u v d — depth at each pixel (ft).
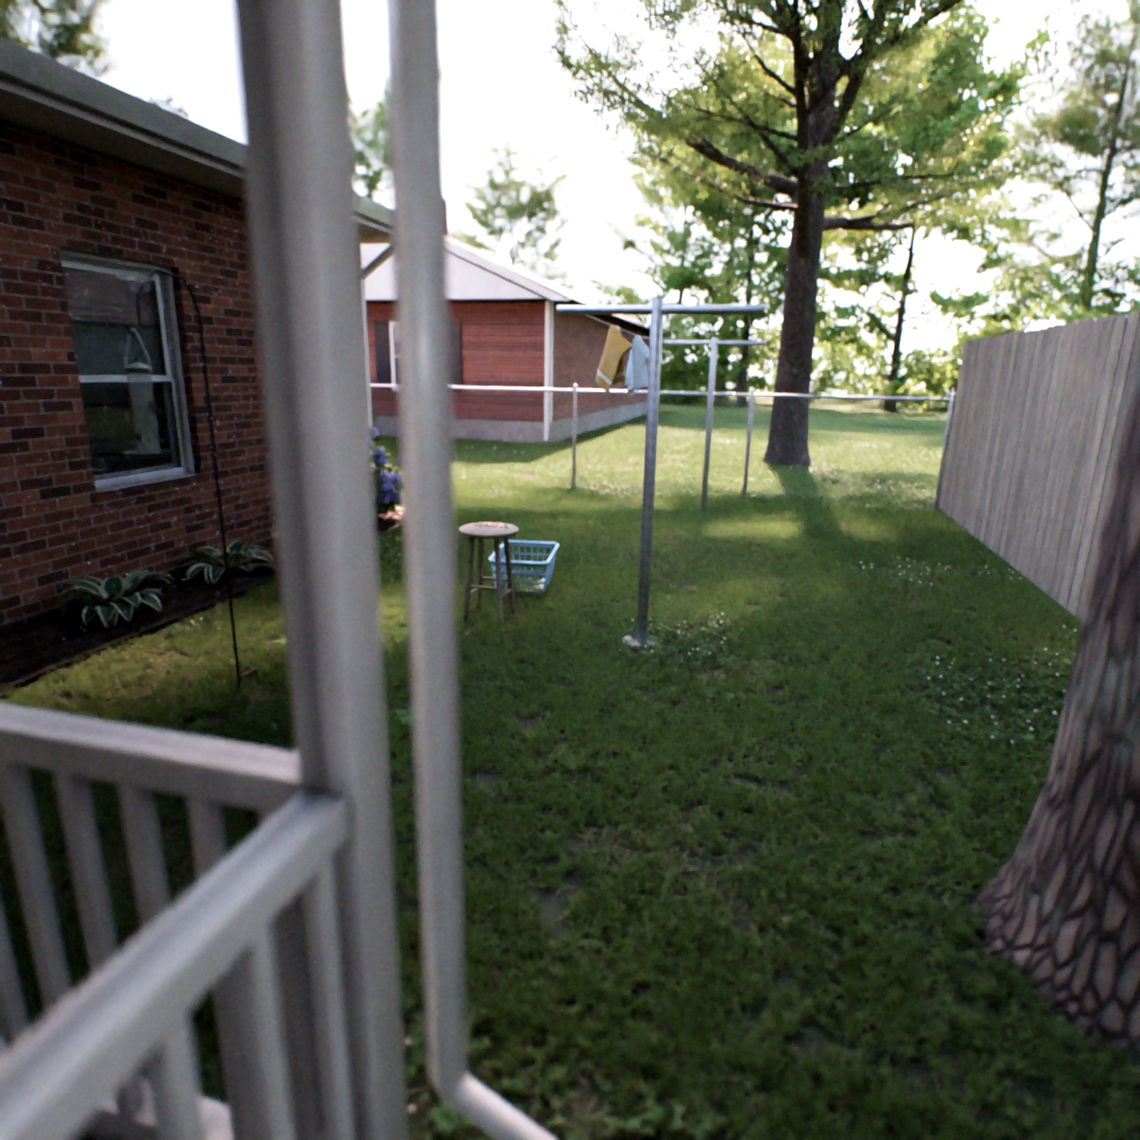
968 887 6.937
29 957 5.894
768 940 6.243
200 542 17.210
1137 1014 5.199
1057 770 5.945
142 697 10.433
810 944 6.135
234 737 9.283
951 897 6.800
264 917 2.749
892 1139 4.566
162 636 12.658
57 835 7.314
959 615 14.651
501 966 5.921
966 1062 5.127
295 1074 3.899
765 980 5.730
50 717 3.950
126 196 14.486
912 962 5.950
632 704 10.382
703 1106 4.820
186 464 17.044
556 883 6.801
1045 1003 5.556
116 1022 2.131
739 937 6.271
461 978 4.043
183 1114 2.411
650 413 11.918
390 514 23.492
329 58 2.639
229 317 17.508
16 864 4.063
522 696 10.825
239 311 17.818
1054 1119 4.776
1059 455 16.007
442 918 3.853
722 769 8.807
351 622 3.113
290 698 10.486
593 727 9.779
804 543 20.563
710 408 24.284
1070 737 5.744
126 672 11.183
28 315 12.782
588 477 33.010
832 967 5.918
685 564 18.415
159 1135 2.425
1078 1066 5.070
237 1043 3.982
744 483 27.762
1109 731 5.304
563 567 17.784
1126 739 5.178
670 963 5.883
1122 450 5.299
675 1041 5.243
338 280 2.810
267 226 2.708
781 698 10.915
